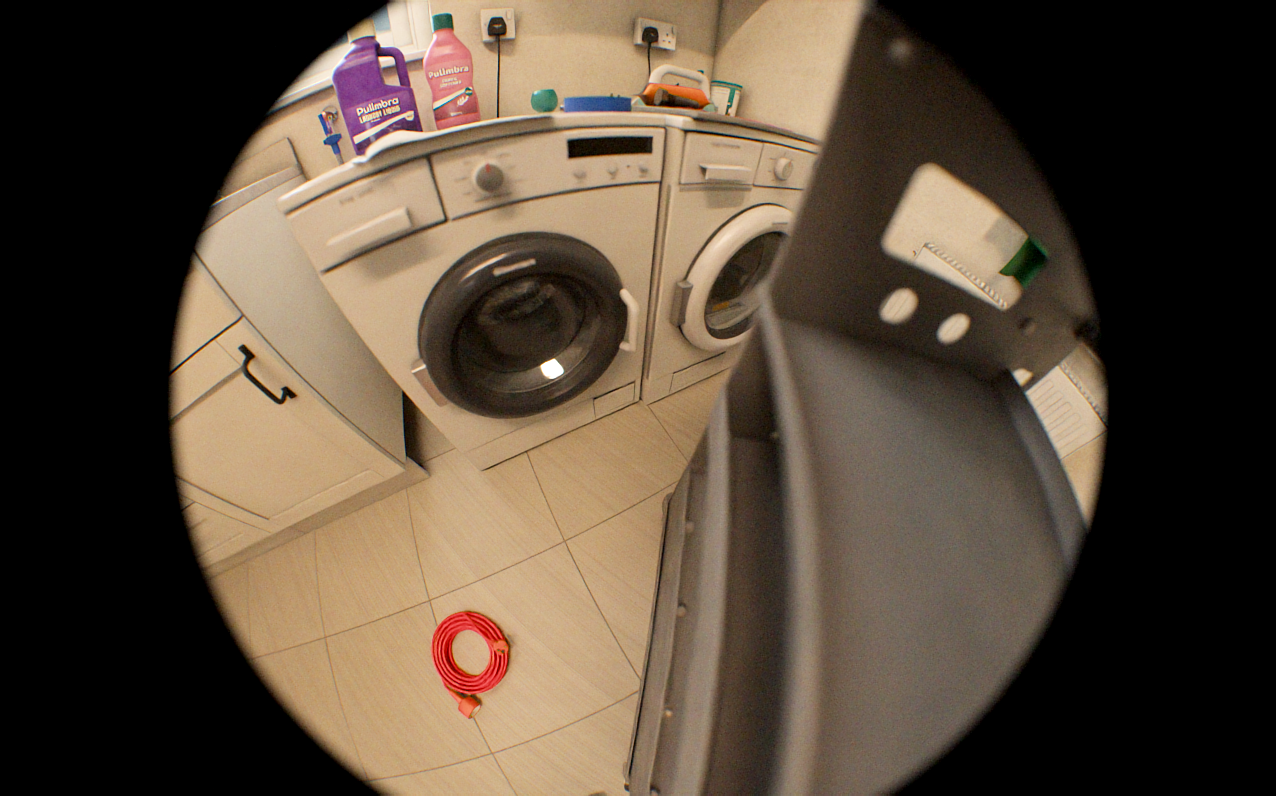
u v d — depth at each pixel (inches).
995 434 6.76
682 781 4.84
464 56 13.00
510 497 32.33
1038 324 5.72
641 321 28.84
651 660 17.56
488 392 23.74
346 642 18.73
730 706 8.15
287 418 14.62
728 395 13.15
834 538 4.99
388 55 9.81
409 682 18.21
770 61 21.00
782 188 22.15
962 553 4.48
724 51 24.20
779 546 12.35
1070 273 3.74
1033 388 12.50
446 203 12.35
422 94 17.00
